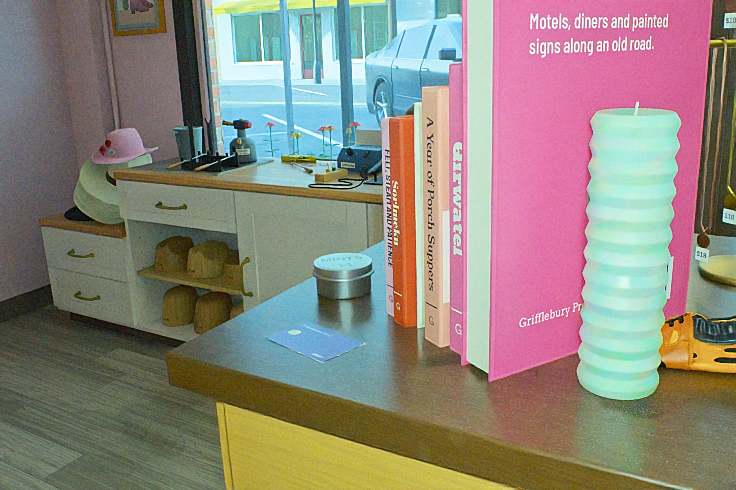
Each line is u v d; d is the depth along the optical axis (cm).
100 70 325.3
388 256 71.6
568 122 56.1
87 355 281.6
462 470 52.0
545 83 54.0
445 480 55.7
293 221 230.2
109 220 286.9
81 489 193.9
